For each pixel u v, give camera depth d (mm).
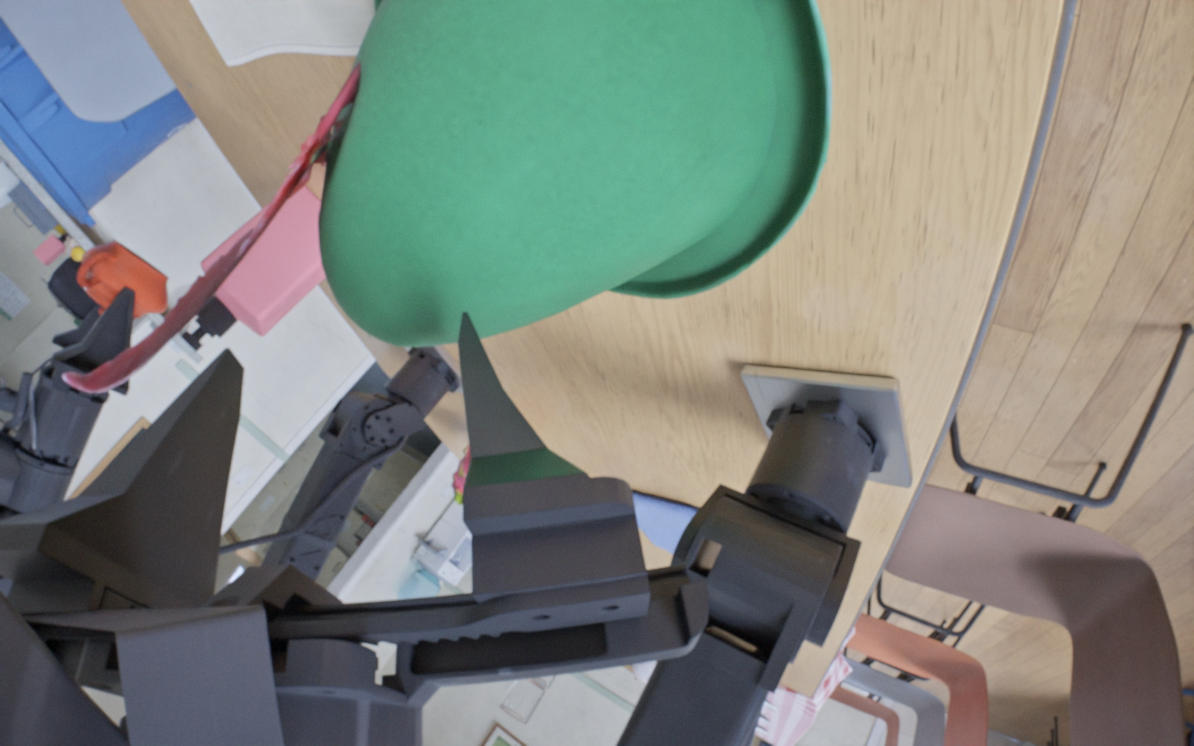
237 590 86
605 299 352
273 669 86
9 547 79
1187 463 870
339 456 528
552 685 3778
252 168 528
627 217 187
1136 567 596
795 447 277
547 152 163
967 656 1139
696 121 172
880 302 231
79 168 1160
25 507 318
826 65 157
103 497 101
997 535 743
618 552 87
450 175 164
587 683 3715
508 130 158
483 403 122
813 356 282
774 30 164
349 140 172
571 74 154
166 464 119
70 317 5972
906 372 252
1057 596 768
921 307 220
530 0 148
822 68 159
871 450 287
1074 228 740
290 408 3002
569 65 153
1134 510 1043
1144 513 1029
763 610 216
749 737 251
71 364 317
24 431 323
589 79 156
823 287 244
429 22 154
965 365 228
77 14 628
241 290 434
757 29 165
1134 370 829
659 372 382
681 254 273
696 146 179
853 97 172
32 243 4022
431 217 171
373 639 88
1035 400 1025
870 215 203
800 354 287
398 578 4089
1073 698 726
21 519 86
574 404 509
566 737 3500
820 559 219
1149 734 491
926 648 1235
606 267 205
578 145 164
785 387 299
